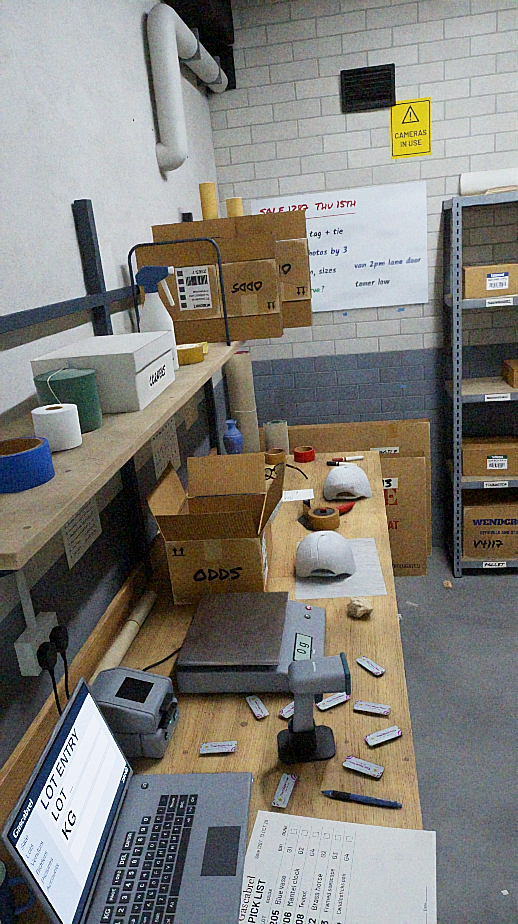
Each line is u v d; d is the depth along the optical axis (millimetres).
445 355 3574
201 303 1965
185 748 1298
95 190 1804
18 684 1294
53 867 924
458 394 3258
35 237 1451
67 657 1507
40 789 951
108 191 1900
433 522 3899
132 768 1261
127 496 1886
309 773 1208
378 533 2139
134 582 1868
